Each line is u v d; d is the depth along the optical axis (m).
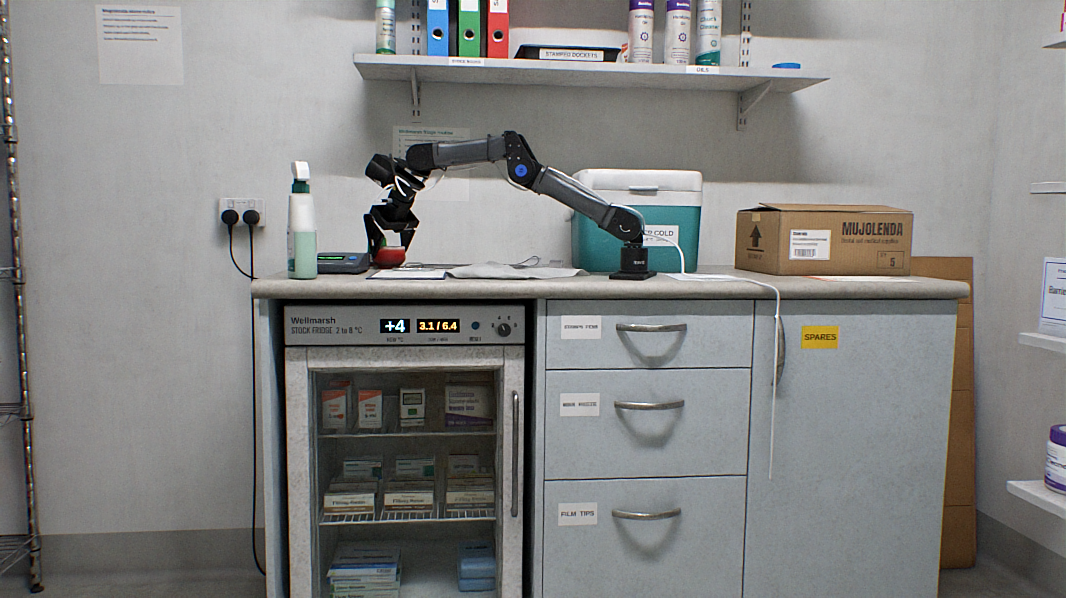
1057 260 1.585
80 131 1.984
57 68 1.962
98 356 2.048
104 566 2.105
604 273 1.816
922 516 1.728
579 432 1.617
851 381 1.674
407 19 2.045
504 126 2.103
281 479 1.640
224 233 2.050
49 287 2.015
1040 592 2.083
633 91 2.132
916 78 2.220
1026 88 2.146
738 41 2.150
